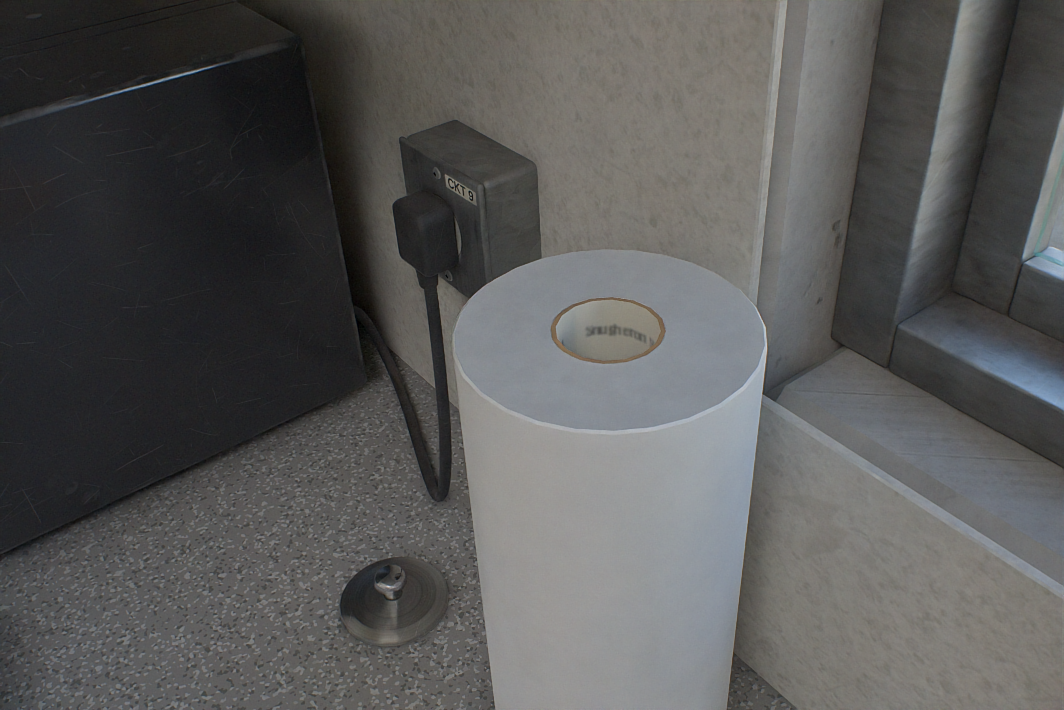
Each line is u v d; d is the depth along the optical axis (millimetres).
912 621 452
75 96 562
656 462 363
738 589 464
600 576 398
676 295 420
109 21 666
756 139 412
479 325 409
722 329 399
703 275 430
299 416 783
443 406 634
